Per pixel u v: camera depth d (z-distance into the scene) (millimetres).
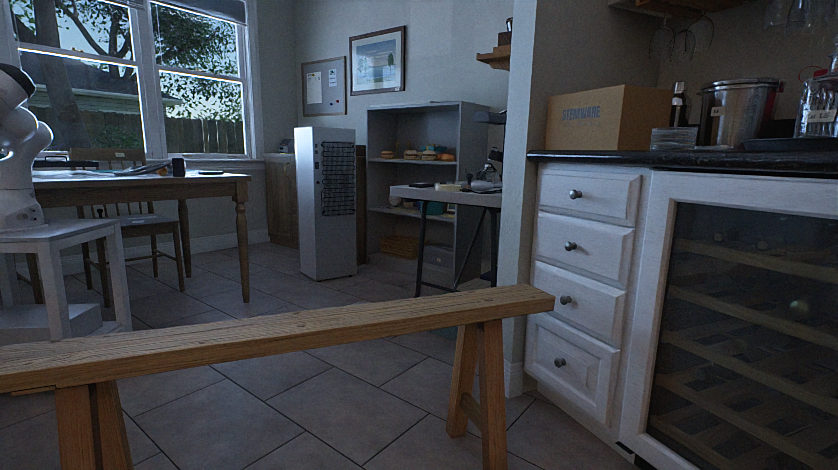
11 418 1414
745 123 1128
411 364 1817
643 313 1078
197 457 1249
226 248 3845
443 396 1584
